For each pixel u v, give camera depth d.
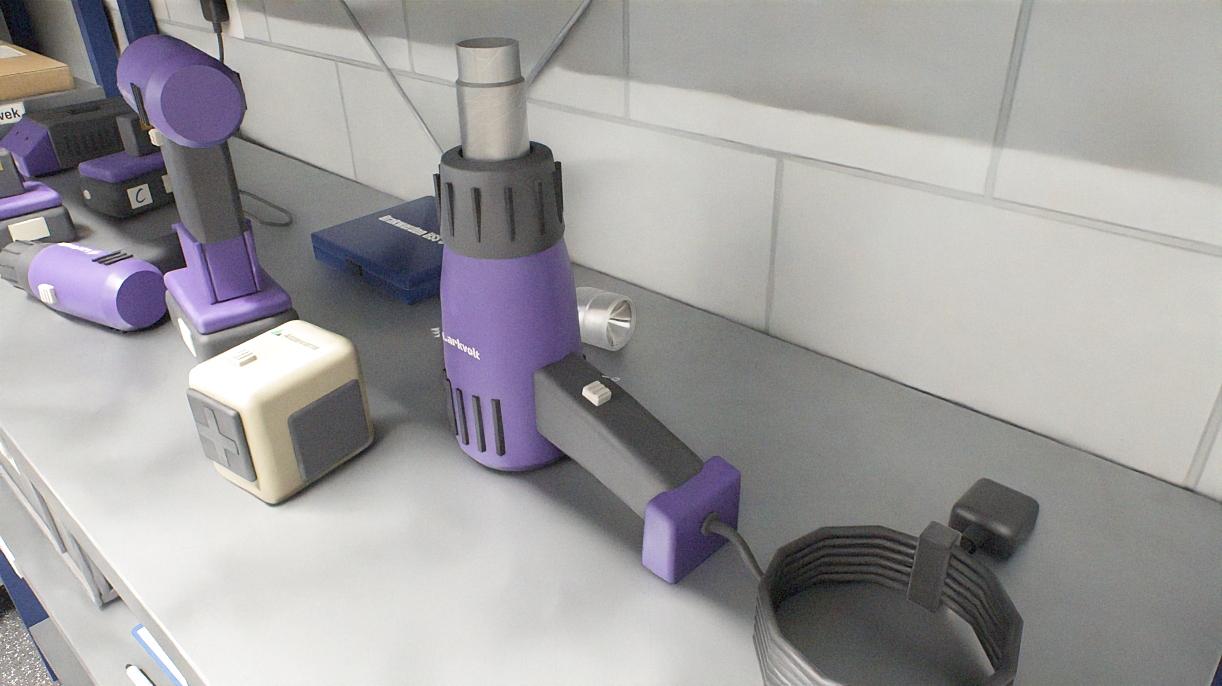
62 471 0.552
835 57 0.583
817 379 0.628
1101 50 0.474
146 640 0.910
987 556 0.466
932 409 0.591
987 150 0.536
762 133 0.646
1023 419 0.587
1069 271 0.530
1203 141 0.457
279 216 0.952
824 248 0.646
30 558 1.029
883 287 0.624
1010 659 0.355
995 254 0.558
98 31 1.440
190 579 0.464
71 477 0.546
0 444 0.612
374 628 0.431
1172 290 0.494
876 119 0.579
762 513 0.501
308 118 1.116
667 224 0.748
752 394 0.612
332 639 0.426
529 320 0.481
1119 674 0.397
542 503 0.513
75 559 0.979
